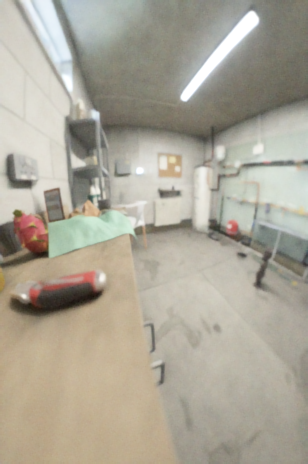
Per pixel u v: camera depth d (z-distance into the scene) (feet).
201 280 4.538
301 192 3.138
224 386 1.502
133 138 7.445
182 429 1.041
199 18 1.230
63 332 0.251
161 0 0.934
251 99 3.520
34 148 1.144
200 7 0.983
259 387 1.248
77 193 2.983
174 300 3.766
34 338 0.206
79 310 0.330
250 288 3.707
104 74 2.856
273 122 3.655
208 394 1.455
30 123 0.966
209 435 0.892
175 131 8.239
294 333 1.780
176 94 4.299
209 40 1.735
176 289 4.221
